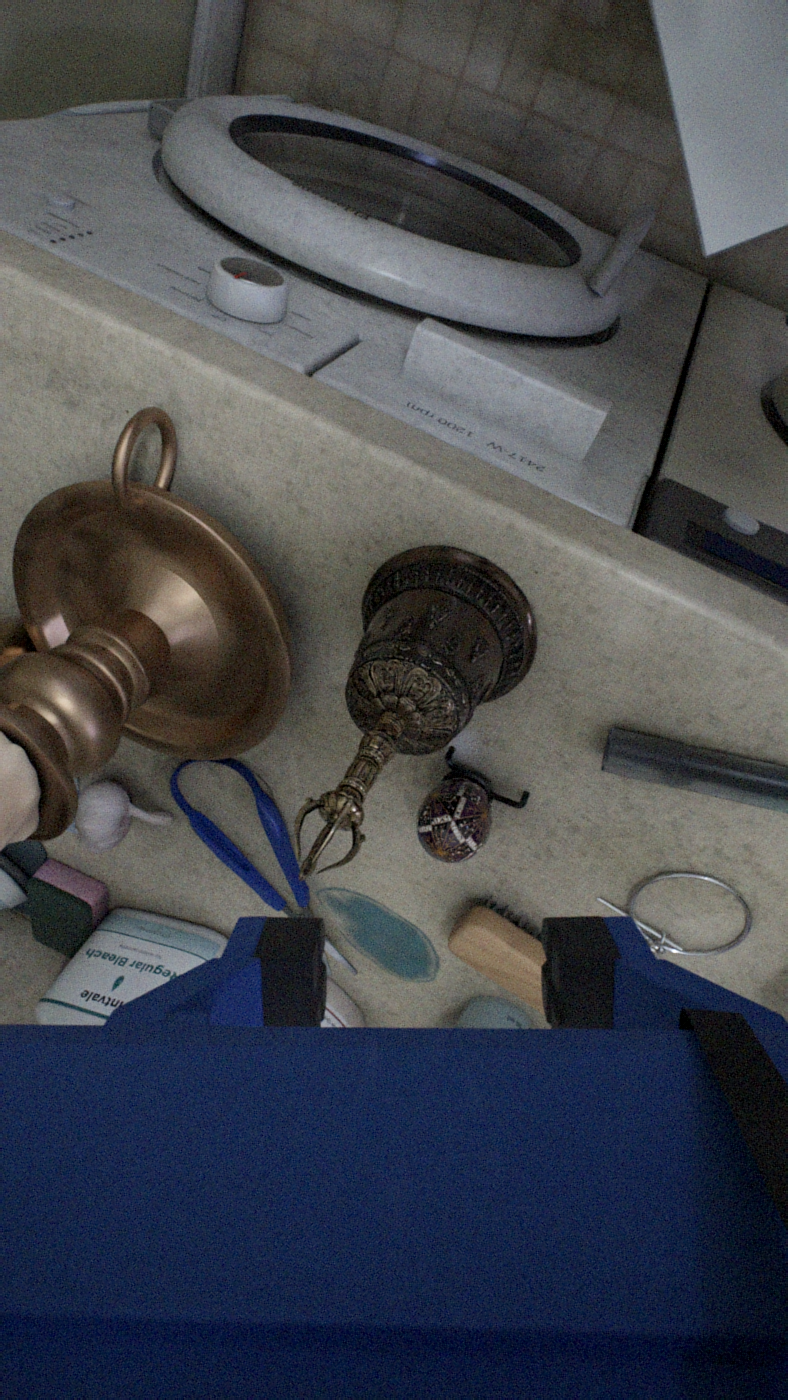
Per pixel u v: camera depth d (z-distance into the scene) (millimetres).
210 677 522
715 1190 70
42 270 447
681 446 611
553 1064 87
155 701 556
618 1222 67
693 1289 61
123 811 619
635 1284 62
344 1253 65
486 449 499
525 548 412
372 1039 92
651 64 1006
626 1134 77
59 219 562
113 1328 61
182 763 602
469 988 631
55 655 422
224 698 529
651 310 873
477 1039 92
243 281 518
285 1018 131
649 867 497
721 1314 59
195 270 568
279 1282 63
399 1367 59
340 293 654
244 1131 79
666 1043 90
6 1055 91
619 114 1044
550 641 436
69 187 625
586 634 426
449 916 593
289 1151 76
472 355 515
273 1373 59
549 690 454
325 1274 63
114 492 423
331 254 618
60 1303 62
